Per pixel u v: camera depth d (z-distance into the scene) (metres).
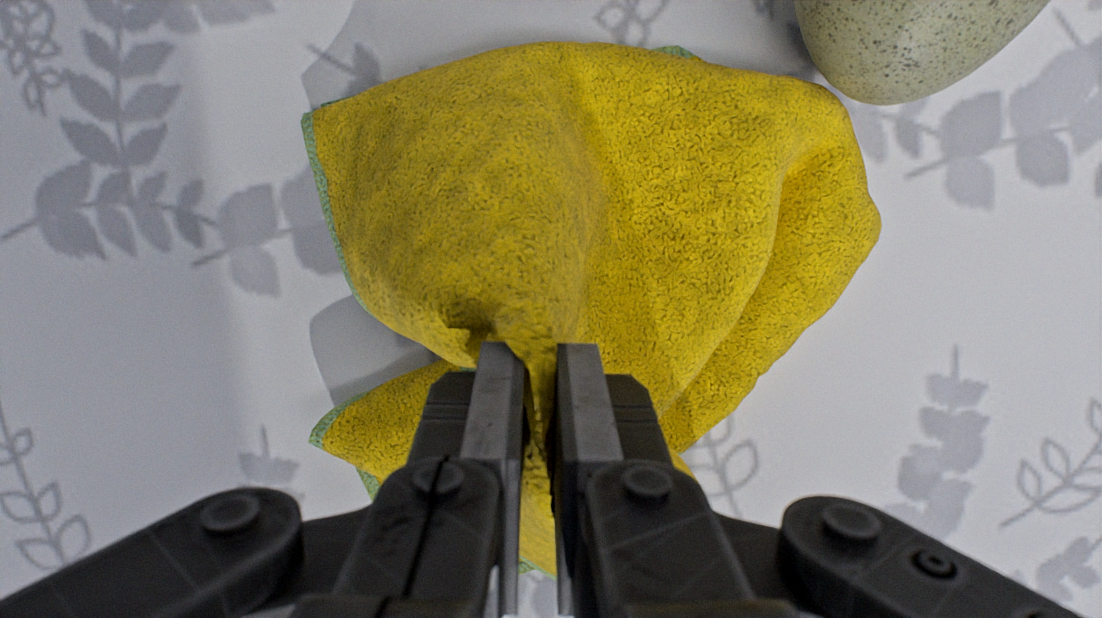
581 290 0.134
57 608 0.054
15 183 0.185
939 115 0.178
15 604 0.054
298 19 0.178
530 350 0.102
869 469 0.192
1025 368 0.187
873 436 0.190
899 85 0.142
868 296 0.185
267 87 0.180
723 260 0.161
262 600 0.061
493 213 0.123
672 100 0.158
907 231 0.183
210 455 0.194
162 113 0.181
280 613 0.061
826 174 0.164
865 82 0.145
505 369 0.099
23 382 0.192
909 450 0.191
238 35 0.178
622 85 0.160
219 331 0.189
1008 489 0.192
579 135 0.158
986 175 0.180
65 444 0.194
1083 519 0.193
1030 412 0.189
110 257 0.187
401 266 0.131
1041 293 0.184
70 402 0.193
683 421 0.184
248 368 0.191
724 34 0.176
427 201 0.135
